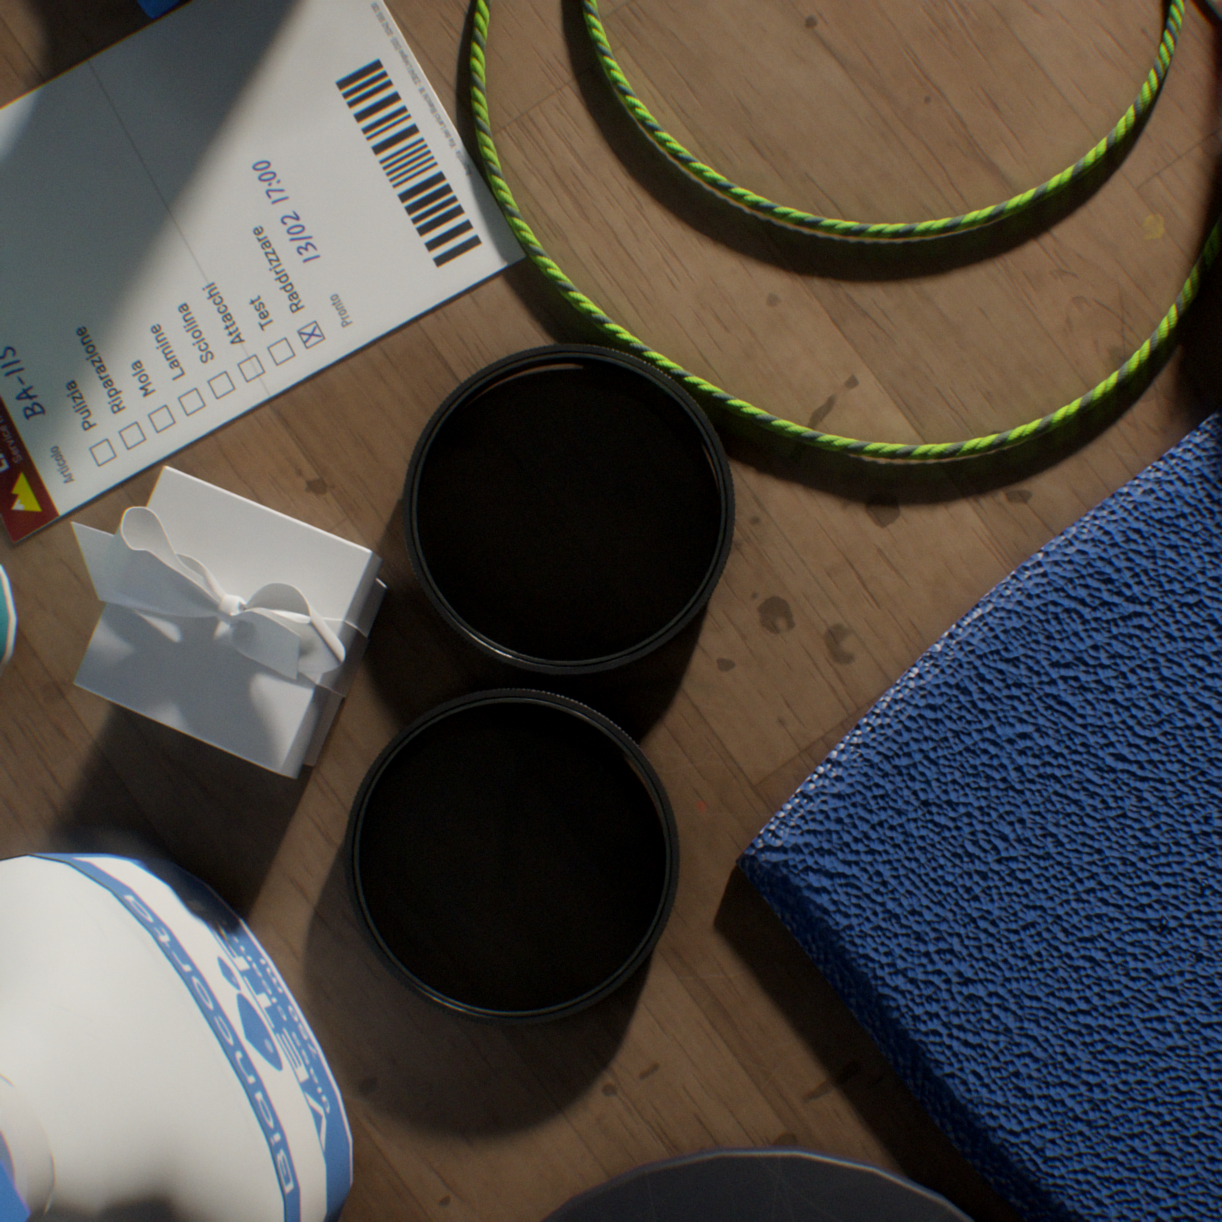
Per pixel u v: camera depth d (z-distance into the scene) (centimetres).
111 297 58.1
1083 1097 55.2
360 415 57.7
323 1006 56.3
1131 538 56.6
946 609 57.0
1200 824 55.9
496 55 58.6
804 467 57.4
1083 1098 55.2
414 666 57.1
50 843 56.8
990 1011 55.5
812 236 58.0
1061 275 57.8
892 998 55.5
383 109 58.4
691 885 56.4
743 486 57.4
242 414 57.8
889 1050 55.4
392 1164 55.8
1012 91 58.3
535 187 58.2
